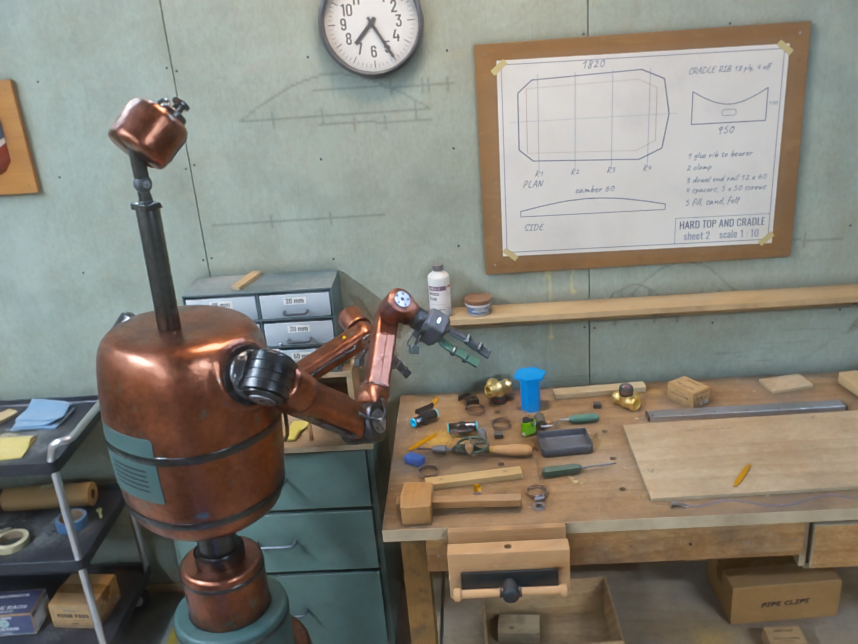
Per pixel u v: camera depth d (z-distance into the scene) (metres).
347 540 2.752
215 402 1.899
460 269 2.837
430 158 2.698
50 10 2.547
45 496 3.004
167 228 2.799
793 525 2.253
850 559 2.291
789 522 2.249
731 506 2.273
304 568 2.797
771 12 2.518
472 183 2.726
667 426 2.651
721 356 2.943
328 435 2.666
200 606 2.197
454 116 2.647
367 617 2.870
